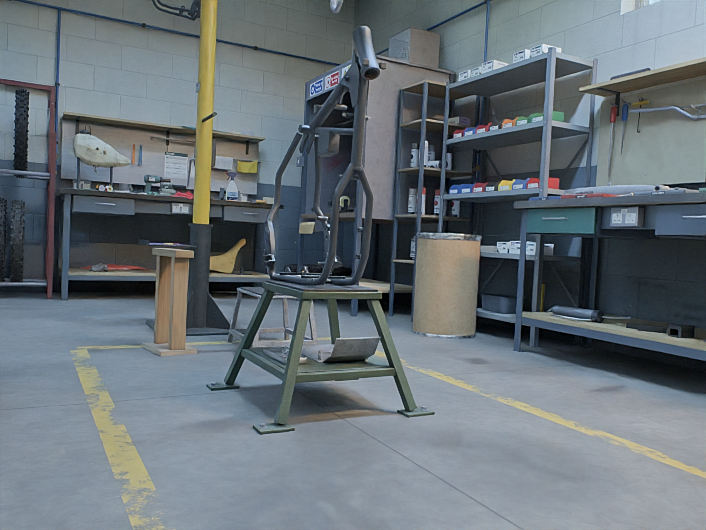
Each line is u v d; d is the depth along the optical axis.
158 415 1.931
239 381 2.431
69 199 4.781
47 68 5.241
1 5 5.053
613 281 3.627
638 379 2.846
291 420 1.947
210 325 3.685
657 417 2.197
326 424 1.923
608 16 3.700
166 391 2.225
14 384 2.220
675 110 3.266
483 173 4.649
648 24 3.460
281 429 1.822
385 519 1.285
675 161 3.260
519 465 1.643
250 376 2.526
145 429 1.790
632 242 3.520
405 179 4.838
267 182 6.252
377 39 6.150
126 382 2.327
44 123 5.256
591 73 3.802
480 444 1.802
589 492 1.482
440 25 5.211
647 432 2.005
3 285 4.718
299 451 1.668
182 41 5.764
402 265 5.652
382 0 6.079
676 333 2.778
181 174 5.798
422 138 4.448
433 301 3.829
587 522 1.318
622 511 1.382
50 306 4.403
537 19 4.217
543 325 3.287
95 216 5.495
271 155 6.255
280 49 6.231
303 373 1.933
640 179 3.443
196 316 3.652
